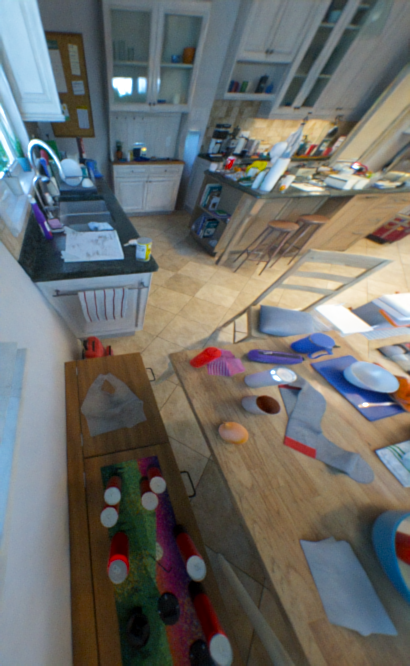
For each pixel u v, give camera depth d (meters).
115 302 1.003
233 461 0.499
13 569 0.353
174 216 3.451
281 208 1.986
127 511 0.632
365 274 0.929
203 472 1.043
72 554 0.571
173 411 1.248
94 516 0.624
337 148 2.723
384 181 1.842
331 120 2.787
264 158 2.718
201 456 1.090
